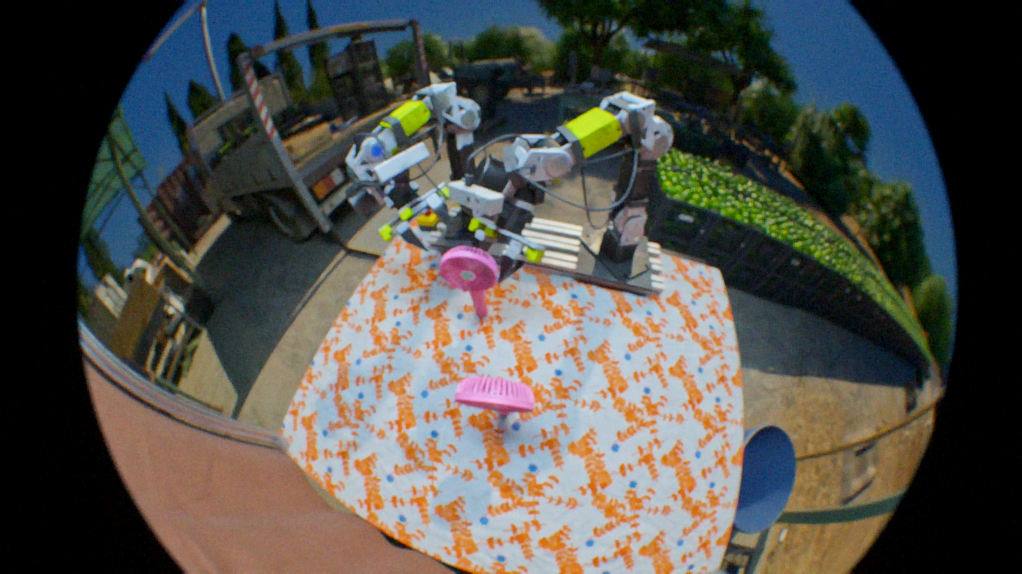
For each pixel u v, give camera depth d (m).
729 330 0.496
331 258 1.790
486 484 0.340
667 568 0.186
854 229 2.716
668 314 0.539
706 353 0.466
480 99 4.763
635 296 0.576
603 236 0.571
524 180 0.345
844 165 2.147
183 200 2.098
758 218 1.112
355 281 1.612
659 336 0.505
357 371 0.468
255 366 1.130
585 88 2.613
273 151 0.882
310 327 1.364
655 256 0.625
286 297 1.535
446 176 2.424
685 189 1.263
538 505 0.313
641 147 0.317
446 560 0.237
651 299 0.569
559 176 0.350
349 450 0.357
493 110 3.628
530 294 0.590
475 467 0.359
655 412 0.402
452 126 0.399
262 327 1.346
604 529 0.272
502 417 0.419
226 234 2.574
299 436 0.353
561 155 0.319
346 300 1.505
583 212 2.018
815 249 0.937
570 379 0.460
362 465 0.342
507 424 0.410
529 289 0.599
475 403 0.271
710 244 1.292
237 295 1.570
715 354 0.461
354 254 1.799
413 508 0.301
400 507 0.299
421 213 0.430
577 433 0.394
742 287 1.427
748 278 1.338
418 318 0.555
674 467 0.326
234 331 1.300
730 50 3.551
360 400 0.428
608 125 0.292
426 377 0.467
